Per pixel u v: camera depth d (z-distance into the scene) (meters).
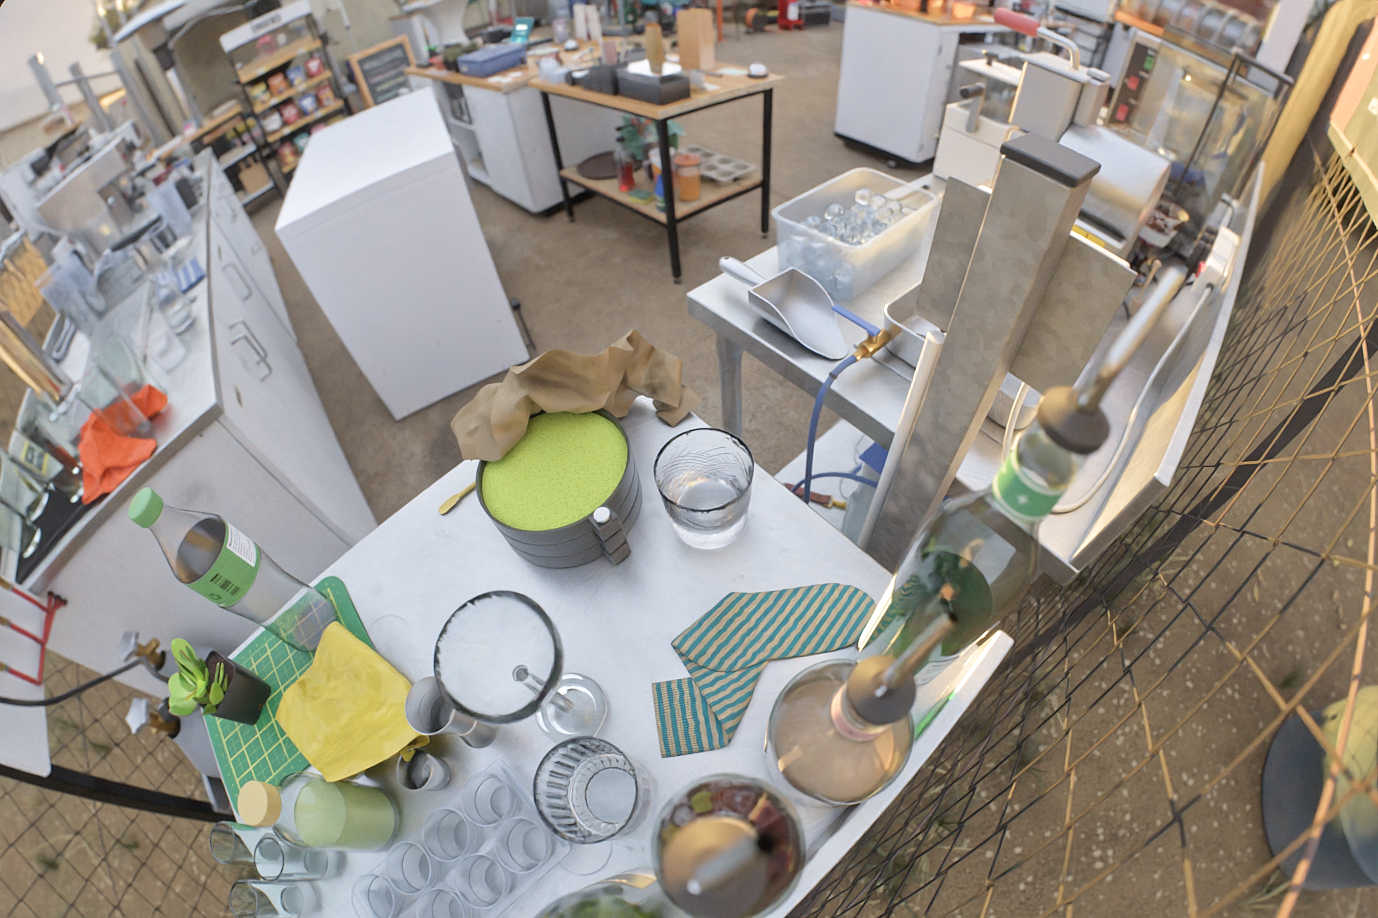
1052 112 0.585
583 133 2.312
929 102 2.393
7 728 0.294
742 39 4.944
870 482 0.912
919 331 0.718
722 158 2.155
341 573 0.504
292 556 0.927
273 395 1.046
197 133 2.294
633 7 4.358
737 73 1.751
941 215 0.386
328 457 1.287
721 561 0.520
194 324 0.765
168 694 0.784
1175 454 0.407
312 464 1.072
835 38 5.097
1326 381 0.307
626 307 2.089
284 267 2.523
